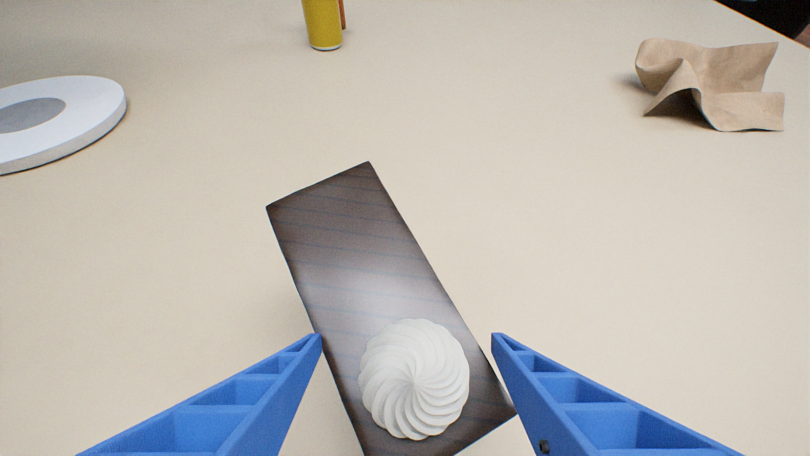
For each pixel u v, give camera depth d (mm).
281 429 83
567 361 210
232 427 72
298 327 224
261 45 543
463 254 265
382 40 559
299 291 133
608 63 503
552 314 231
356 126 386
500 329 224
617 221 289
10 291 242
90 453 58
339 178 155
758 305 236
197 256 263
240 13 647
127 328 223
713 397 197
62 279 248
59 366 207
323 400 195
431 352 104
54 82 418
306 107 414
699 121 396
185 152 352
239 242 272
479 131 380
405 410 97
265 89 444
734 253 267
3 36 564
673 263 260
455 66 494
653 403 194
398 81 461
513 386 97
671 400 195
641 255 265
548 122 394
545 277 251
